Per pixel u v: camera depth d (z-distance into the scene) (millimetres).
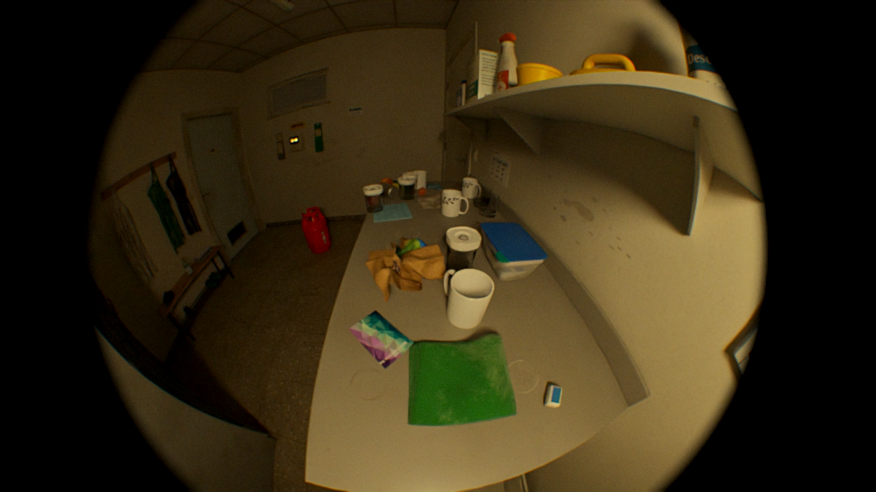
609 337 261
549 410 205
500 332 355
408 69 1628
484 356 284
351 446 169
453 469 147
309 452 141
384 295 433
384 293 437
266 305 1350
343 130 1999
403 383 271
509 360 301
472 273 378
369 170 2359
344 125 1963
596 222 344
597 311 311
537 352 307
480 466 146
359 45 1339
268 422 576
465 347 318
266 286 1542
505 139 745
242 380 736
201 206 1173
